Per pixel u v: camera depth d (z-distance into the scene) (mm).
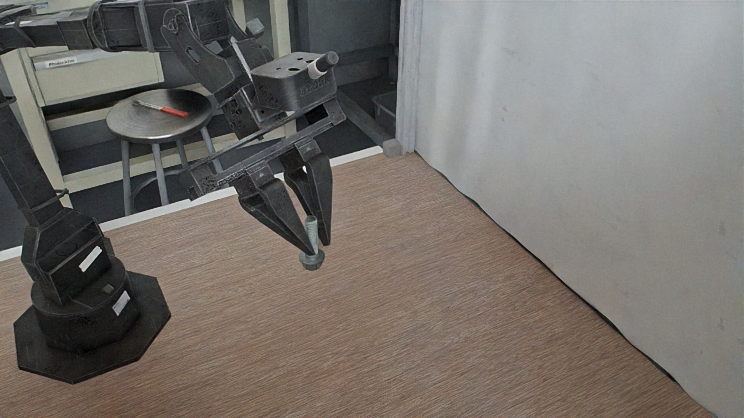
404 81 1171
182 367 838
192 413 781
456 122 1118
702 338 767
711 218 706
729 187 675
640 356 858
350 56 3001
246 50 487
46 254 779
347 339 879
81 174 2169
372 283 969
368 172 1218
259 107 480
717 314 737
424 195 1157
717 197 691
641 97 744
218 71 479
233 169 485
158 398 798
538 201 975
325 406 790
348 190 1169
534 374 832
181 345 868
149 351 859
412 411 785
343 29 3016
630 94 758
